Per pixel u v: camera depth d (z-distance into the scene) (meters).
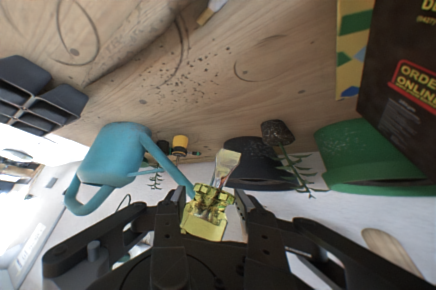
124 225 0.083
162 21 0.120
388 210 0.232
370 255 0.055
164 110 0.270
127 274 0.051
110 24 0.152
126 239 0.089
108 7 0.139
